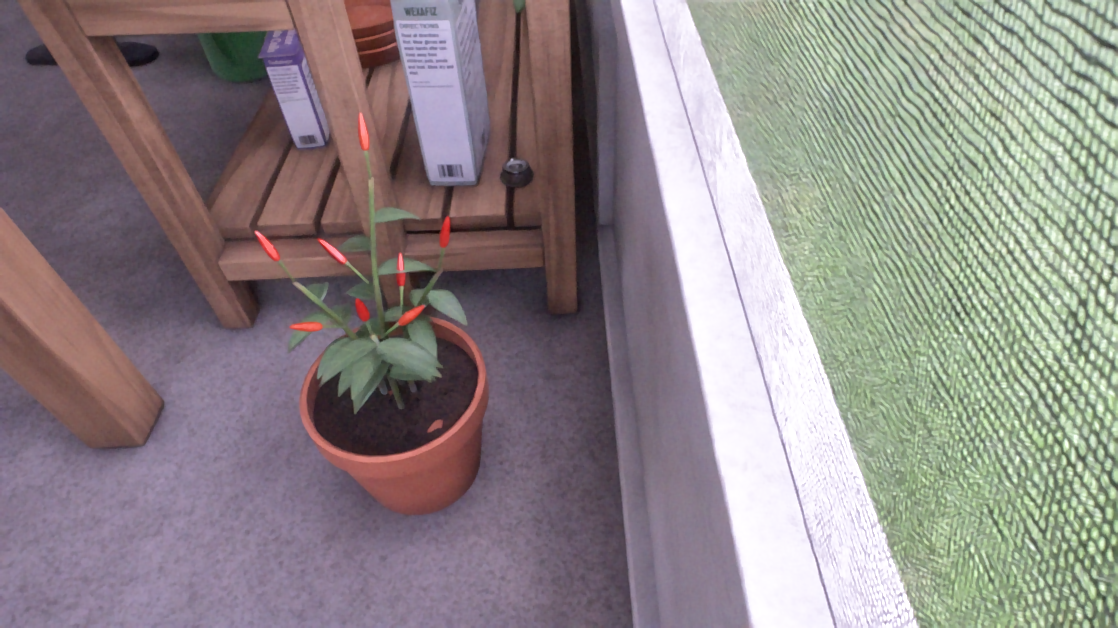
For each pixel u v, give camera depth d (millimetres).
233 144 1093
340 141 624
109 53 572
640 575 555
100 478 673
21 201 996
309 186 788
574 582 592
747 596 176
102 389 637
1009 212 96
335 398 586
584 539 619
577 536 622
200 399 738
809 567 180
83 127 1138
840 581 178
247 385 751
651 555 567
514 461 678
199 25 540
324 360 536
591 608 576
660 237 304
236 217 750
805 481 198
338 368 454
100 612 582
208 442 700
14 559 617
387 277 756
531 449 687
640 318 580
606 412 716
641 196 532
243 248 744
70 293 602
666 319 426
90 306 842
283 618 575
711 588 315
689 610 382
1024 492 95
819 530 178
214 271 739
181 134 1117
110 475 675
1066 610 88
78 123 1147
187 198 680
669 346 418
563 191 678
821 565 177
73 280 875
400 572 601
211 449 694
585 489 655
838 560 168
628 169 627
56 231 946
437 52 659
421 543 620
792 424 199
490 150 831
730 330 240
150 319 824
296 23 542
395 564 606
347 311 547
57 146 1098
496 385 744
